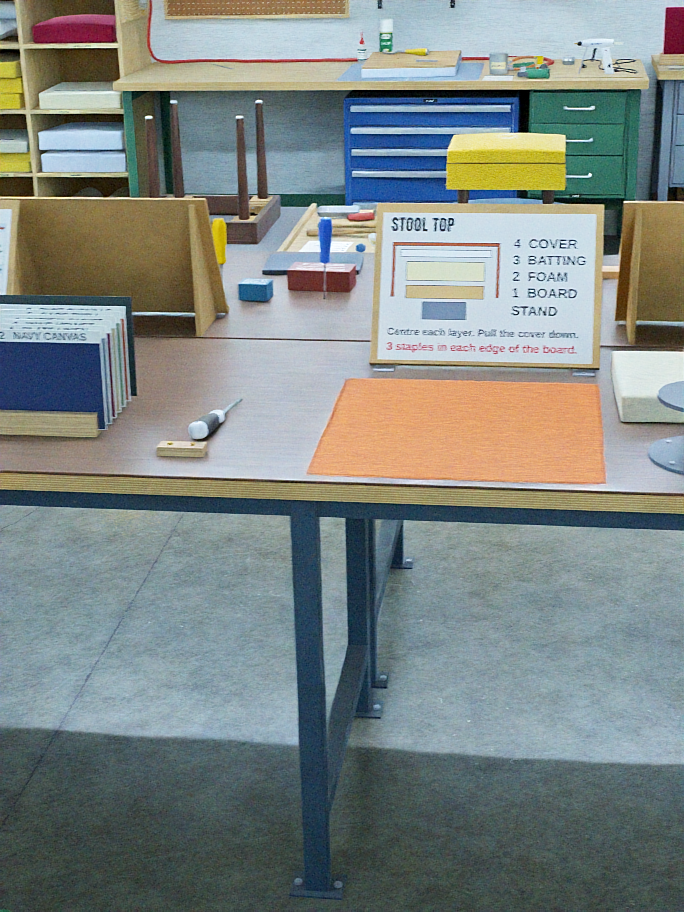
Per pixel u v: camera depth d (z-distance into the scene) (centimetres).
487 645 357.7
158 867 281.0
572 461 241.0
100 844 288.0
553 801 297.7
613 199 734.0
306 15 722.3
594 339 283.4
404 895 271.7
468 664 349.4
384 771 309.0
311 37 728.7
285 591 386.8
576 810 294.7
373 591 332.2
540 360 284.3
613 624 366.0
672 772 306.2
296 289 342.6
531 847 284.0
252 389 278.5
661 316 310.5
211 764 312.9
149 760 314.8
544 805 296.5
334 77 671.9
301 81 662.0
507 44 716.7
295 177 756.6
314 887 272.2
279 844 286.7
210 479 238.9
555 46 713.9
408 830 289.9
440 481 234.9
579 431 253.6
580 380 278.9
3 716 332.7
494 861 280.3
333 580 392.1
